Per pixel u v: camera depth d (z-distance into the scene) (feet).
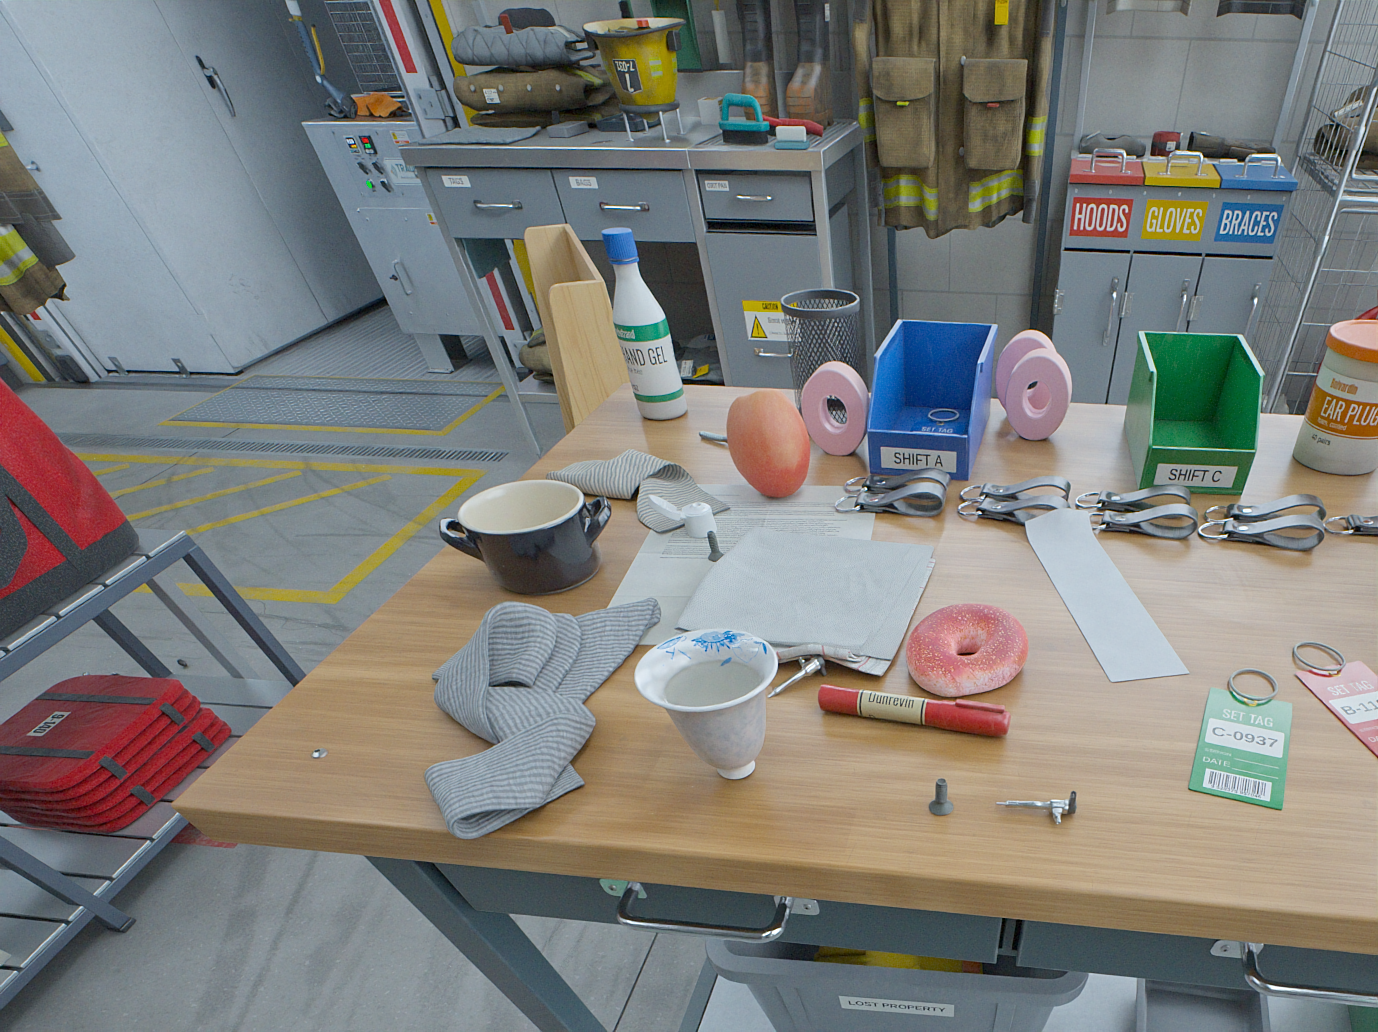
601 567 1.866
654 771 1.405
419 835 1.332
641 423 2.436
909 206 6.966
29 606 4.132
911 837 1.304
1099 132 7.345
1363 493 2.144
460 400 10.361
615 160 6.557
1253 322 7.552
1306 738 1.473
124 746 4.801
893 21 5.963
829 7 7.104
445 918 1.816
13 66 8.374
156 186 9.604
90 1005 4.431
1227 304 7.457
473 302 7.671
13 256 3.845
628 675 1.589
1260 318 8.724
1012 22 5.909
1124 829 1.318
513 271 9.395
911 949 1.698
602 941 4.731
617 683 1.572
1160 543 1.951
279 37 10.858
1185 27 6.945
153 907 4.886
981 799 1.362
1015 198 6.866
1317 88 7.018
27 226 3.809
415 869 1.644
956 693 1.523
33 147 8.988
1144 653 1.642
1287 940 1.278
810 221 6.889
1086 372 8.099
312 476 8.912
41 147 8.981
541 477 2.186
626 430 2.401
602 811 1.340
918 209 6.993
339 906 4.895
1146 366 2.082
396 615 1.733
